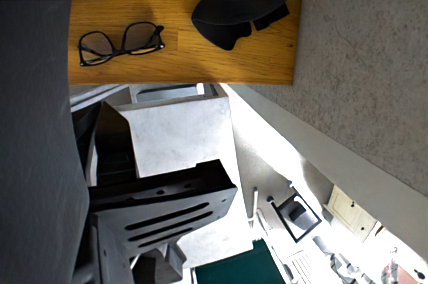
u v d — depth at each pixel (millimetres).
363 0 185
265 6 218
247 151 1380
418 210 130
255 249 893
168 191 71
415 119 142
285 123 386
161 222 58
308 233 1165
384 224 163
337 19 230
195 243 326
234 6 209
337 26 232
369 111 193
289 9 299
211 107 268
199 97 278
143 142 227
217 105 272
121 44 191
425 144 132
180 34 230
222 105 276
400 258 1397
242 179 1436
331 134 254
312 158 298
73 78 165
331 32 244
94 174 194
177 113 244
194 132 265
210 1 204
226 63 278
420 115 137
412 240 130
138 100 711
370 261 1750
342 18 221
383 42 169
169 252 268
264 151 1458
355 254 1998
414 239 128
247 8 214
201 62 258
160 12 206
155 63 224
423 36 128
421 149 135
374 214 178
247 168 1427
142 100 721
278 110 416
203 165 88
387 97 170
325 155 266
